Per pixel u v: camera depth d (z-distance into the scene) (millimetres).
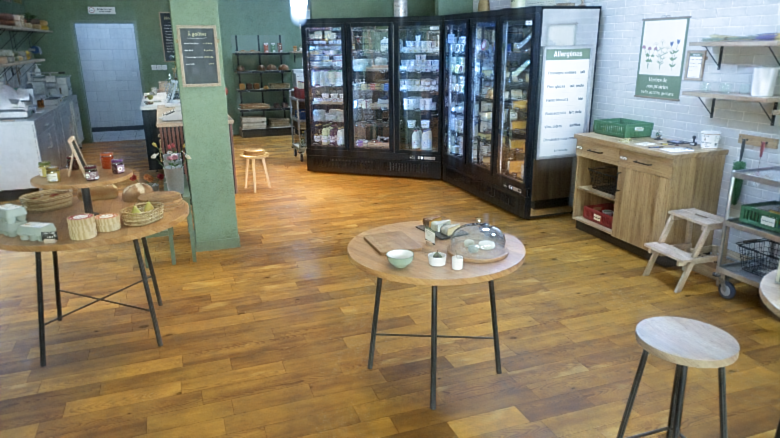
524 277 4507
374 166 7872
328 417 2857
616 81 5577
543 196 5875
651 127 5144
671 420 2358
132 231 3201
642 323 2192
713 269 4428
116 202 3789
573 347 3480
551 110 5614
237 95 11479
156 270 4736
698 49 4704
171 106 7773
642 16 5203
